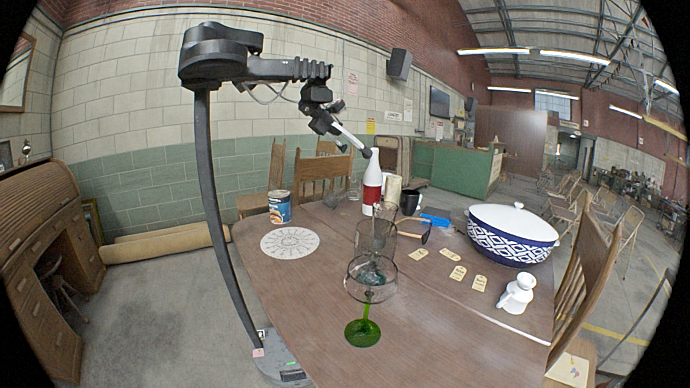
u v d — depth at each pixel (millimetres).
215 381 510
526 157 5459
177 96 1484
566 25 2384
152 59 1173
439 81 4473
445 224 717
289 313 351
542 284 319
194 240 1513
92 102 820
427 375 202
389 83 3304
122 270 973
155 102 1344
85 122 809
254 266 490
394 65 2891
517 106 7842
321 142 2288
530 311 257
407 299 388
